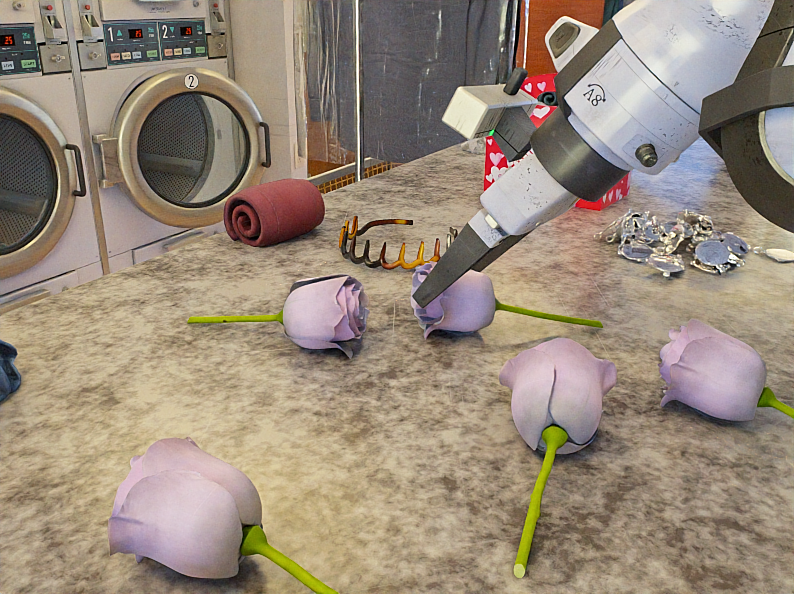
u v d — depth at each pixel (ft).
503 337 1.840
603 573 1.092
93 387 1.594
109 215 9.585
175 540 0.996
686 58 1.311
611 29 1.394
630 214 2.439
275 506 1.229
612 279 2.220
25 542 1.145
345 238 2.359
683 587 1.067
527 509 1.226
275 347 1.780
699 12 1.275
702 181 3.399
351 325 1.684
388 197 3.095
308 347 1.734
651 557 1.123
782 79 0.998
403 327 1.891
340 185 14.678
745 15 1.244
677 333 1.508
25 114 8.140
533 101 1.720
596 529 1.181
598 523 1.195
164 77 9.324
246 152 10.319
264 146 10.379
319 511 1.218
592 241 2.561
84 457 1.354
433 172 3.533
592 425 1.313
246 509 1.046
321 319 1.674
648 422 1.478
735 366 1.399
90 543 1.144
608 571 1.096
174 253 2.414
